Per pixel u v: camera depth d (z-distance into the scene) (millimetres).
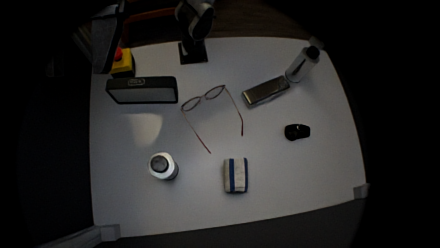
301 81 474
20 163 221
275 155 443
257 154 443
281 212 423
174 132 452
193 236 364
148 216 423
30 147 248
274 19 1512
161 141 449
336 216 321
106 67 205
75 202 361
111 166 441
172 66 480
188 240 340
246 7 1533
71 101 378
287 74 464
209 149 446
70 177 355
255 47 490
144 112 461
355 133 451
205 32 369
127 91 400
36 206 248
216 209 425
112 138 451
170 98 437
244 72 476
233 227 393
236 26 1487
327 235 239
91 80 477
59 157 325
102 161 443
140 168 440
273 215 422
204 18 327
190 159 442
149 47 491
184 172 438
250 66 479
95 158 444
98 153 446
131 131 453
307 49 366
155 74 477
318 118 457
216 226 420
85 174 416
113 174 438
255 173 437
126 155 445
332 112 460
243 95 444
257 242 276
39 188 261
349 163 439
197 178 436
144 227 420
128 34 1423
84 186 405
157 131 453
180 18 358
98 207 427
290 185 432
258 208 425
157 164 316
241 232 346
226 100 464
